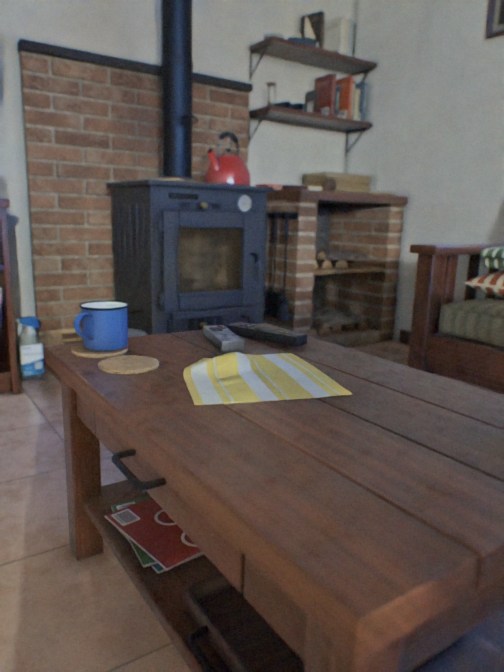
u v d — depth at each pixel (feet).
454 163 8.801
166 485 2.198
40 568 3.408
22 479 4.534
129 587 3.258
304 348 3.457
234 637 2.301
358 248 10.283
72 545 3.538
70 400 3.241
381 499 1.604
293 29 9.564
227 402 2.393
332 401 2.460
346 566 1.288
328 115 9.524
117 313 3.145
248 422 2.178
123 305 3.313
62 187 7.743
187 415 2.235
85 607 3.082
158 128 8.363
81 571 3.391
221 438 2.012
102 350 3.151
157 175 8.506
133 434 2.147
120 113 7.997
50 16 7.383
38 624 2.945
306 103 9.828
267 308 9.154
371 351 9.359
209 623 2.277
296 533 1.417
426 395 2.584
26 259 7.831
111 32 7.866
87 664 2.693
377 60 9.916
